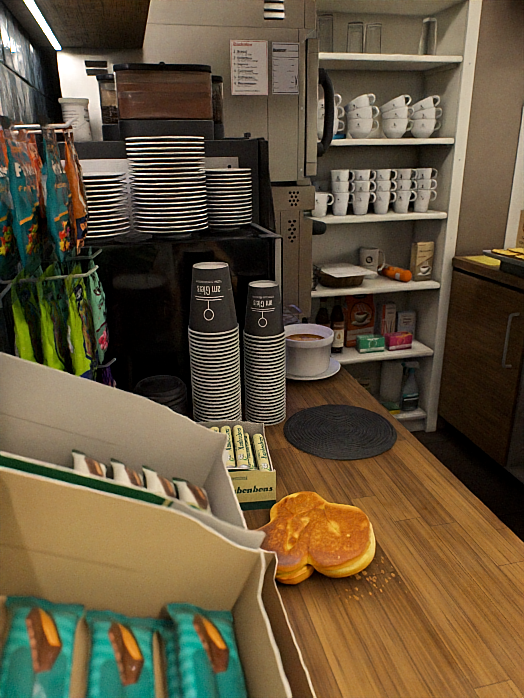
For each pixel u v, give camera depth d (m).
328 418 1.051
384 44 2.454
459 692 0.521
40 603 0.328
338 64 2.293
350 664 0.552
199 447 0.501
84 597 0.345
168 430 0.488
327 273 2.498
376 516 0.775
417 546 0.714
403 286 2.539
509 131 2.413
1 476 0.305
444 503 0.801
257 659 0.322
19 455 0.464
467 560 0.689
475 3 2.183
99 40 1.252
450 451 2.661
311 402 1.132
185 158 0.955
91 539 0.332
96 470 0.435
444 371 2.703
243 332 1.004
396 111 2.312
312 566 0.652
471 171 2.435
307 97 1.499
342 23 2.385
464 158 2.390
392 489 0.836
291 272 1.652
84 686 0.299
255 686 0.314
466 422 2.557
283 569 0.632
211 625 0.343
